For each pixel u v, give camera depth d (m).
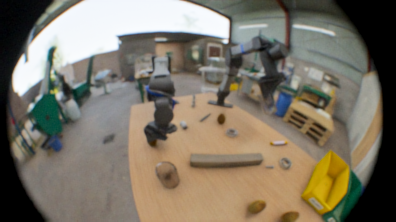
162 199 0.258
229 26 6.387
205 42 5.243
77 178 0.757
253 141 0.492
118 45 4.389
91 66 3.773
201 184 0.314
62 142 1.204
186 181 0.323
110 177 0.951
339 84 1.772
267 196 0.245
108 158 1.197
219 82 4.478
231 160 0.354
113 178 0.950
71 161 0.942
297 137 1.588
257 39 0.318
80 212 0.377
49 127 0.981
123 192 0.827
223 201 0.255
